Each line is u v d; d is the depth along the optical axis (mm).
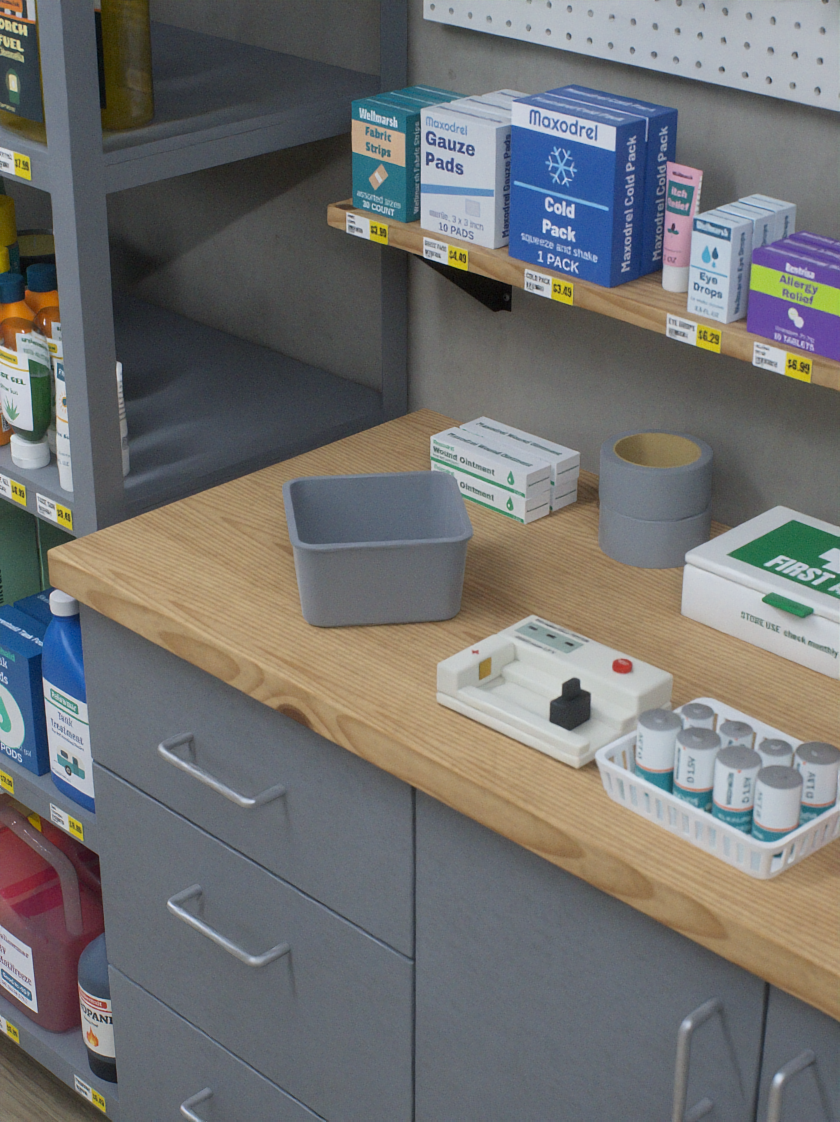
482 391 2220
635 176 1827
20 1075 2664
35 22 1877
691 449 1965
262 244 2407
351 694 1738
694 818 1523
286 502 1869
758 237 1766
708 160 1908
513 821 1604
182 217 2499
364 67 2193
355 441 2205
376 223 2029
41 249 2501
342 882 1850
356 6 2173
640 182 1835
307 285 2372
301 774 1843
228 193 2422
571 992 1668
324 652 1801
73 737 2235
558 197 1863
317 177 2302
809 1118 1516
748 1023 1530
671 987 1579
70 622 2216
